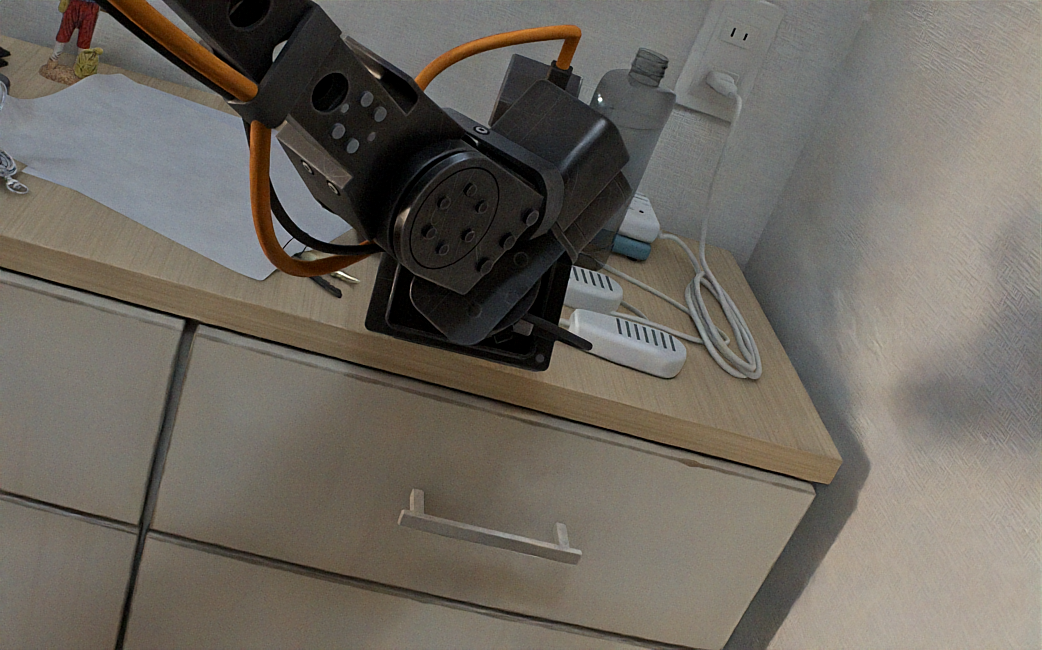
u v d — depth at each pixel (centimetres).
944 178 83.1
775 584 91.7
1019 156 74.4
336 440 76.1
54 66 90.7
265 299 72.5
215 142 91.0
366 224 45.9
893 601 75.3
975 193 78.6
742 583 85.6
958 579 69.2
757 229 113.0
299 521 79.3
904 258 85.9
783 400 86.9
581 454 78.3
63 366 71.7
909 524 76.1
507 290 53.8
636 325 83.6
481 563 82.4
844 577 82.1
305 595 82.7
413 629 85.2
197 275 72.0
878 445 82.7
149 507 80.1
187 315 71.6
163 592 81.7
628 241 99.3
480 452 77.5
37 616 82.1
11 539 78.3
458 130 46.5
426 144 45.7
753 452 80.5
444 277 48.8
